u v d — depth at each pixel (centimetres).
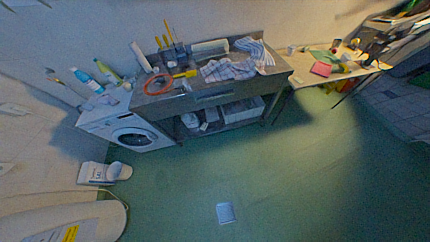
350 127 136.9
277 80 81.5
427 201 89.1
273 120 143.7
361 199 95.1
